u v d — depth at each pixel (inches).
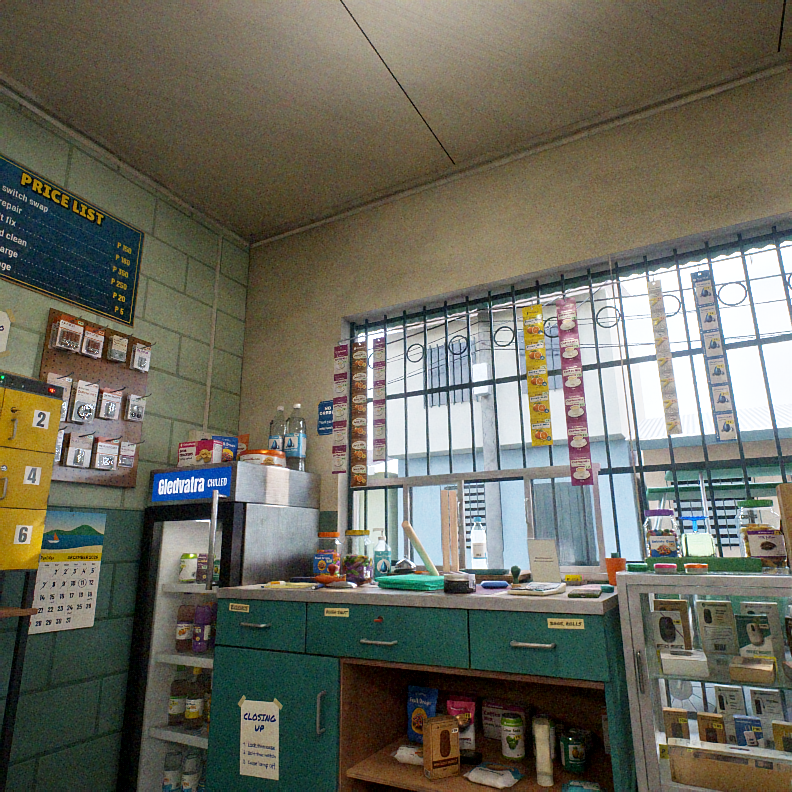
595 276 87.50
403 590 66.69
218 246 113.13
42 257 81.37
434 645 58.65
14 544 63.94
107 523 85.00
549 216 89.58
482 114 88.35
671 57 78.37
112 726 81.56
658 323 75.00
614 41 75.78
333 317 106.39
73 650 78.16
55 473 78.38
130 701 81.34
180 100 84.96
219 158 97.69
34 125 83.25
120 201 94.59
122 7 70.28
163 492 87.92
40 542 66.42
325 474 99.26
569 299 81.77
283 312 112.94
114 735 81.67
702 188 79.22
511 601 55.70
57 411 70.24
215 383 107.97
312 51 76.83
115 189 94.04
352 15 71.70
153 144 94.13
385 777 60.13
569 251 86.65
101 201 91.40
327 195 108.31
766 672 50.02
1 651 70.47
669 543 66.97
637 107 85.62
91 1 69.47
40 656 74.35
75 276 85.44
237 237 118.35
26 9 70.40
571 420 77.76
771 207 74.44
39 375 78.31
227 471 82.42
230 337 113.16
